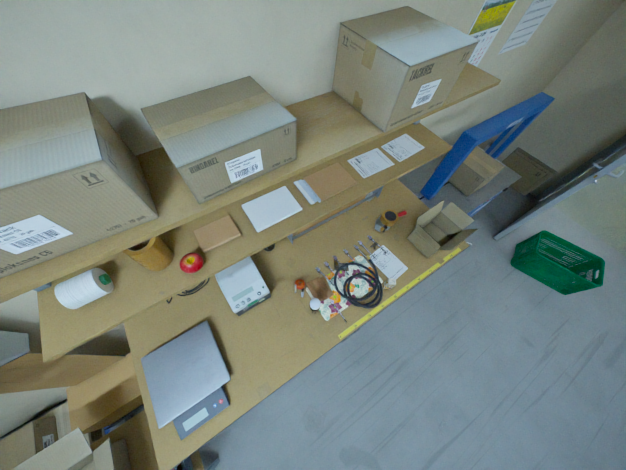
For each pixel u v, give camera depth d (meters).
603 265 2.160
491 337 2.090
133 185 0.515
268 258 1.408
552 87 2.404
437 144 1.312
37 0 0.428
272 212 1.015
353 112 0.844
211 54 0.627
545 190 2.828
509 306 2.237
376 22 0.743
